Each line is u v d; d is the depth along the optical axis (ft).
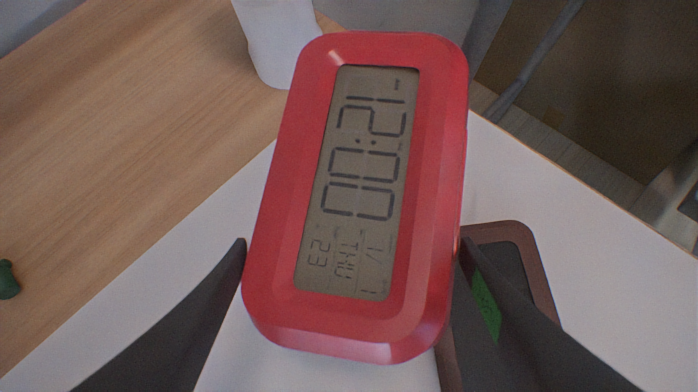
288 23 0.877
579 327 0.729
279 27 0.877
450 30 3.305
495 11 1.092
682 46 2.383
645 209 3.224
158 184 0.952
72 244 0.909
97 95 1.090
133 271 0.862
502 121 3.694
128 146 1.007
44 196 0.971
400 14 2.684
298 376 0.743
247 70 1.071
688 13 2.243
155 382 0.302
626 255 0.773
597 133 3.285
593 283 0.758
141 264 0.867
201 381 0.756
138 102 1.064
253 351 0.770
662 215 3.190
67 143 1.032
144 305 0.829
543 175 0.859
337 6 2.224
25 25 1.274
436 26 3.108
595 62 2.868
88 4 1.256
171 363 0.322
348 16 2.337
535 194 0.843
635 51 2.608
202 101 1.043
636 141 3.069
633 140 3.082
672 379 0.680
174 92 1.066
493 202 0.845
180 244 0.877
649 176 3.200
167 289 0.838
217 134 0.994
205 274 0.843
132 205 0.935
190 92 1.060
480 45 1.218
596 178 3.375
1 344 0.828
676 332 0.709
